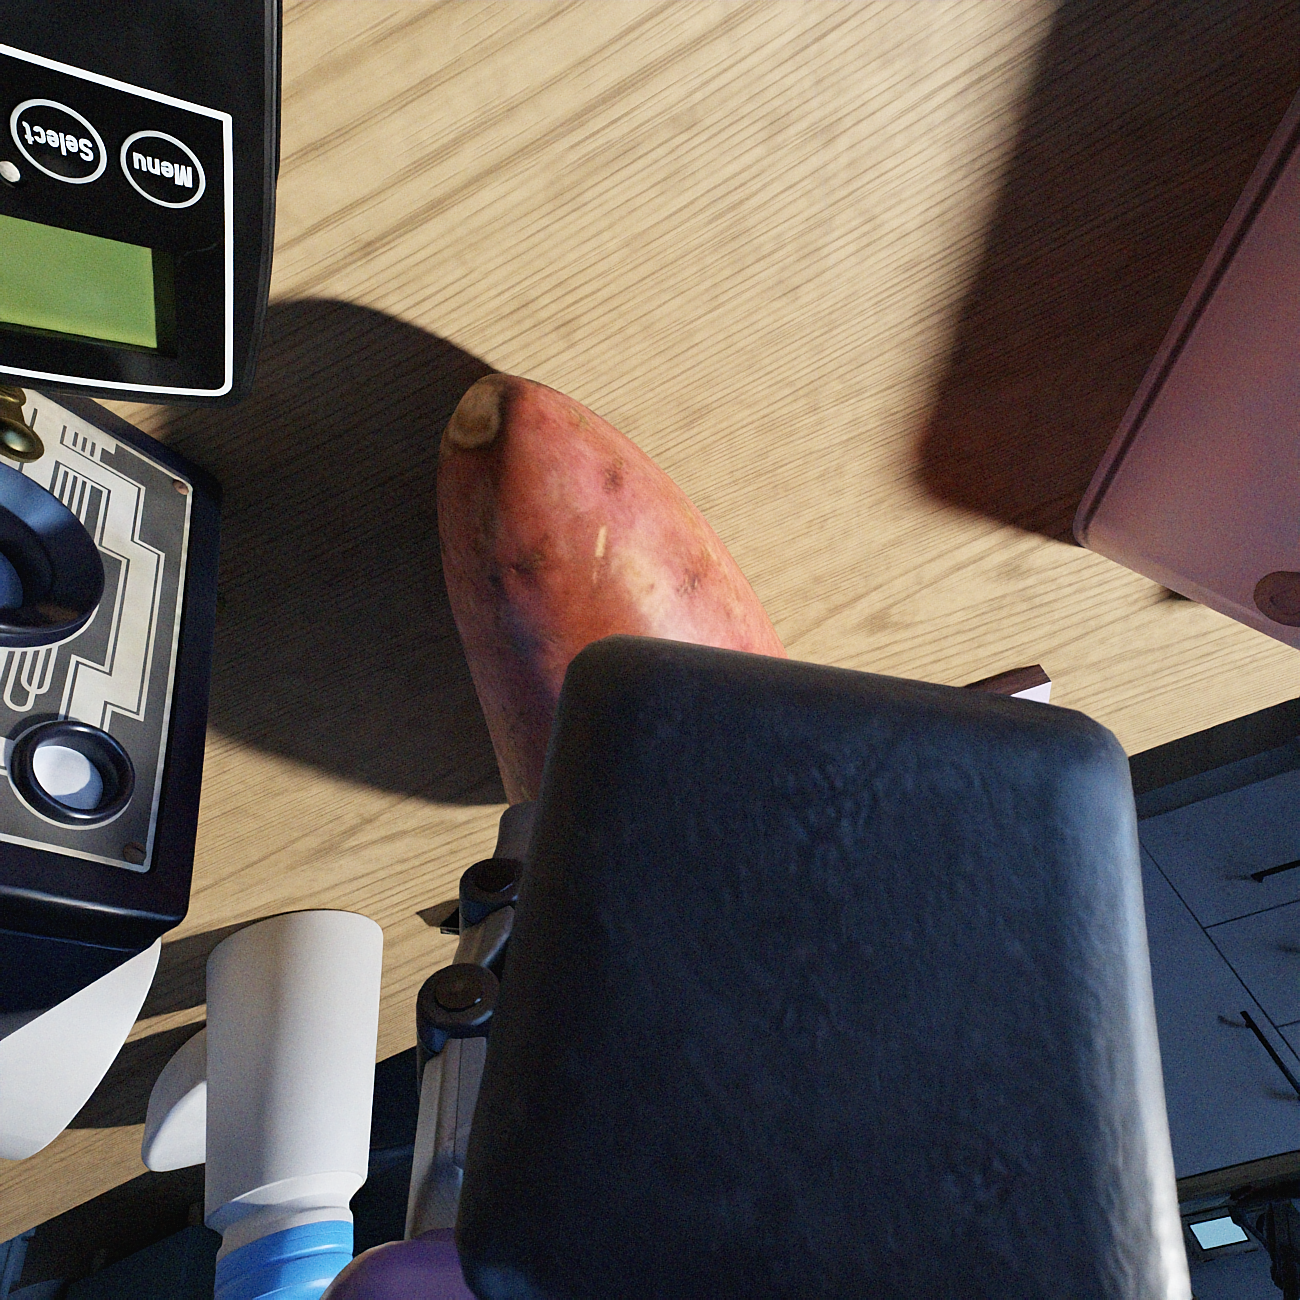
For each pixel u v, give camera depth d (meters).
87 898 0.128
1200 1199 2.031
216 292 0.149
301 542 0.221
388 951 0.392
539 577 0.175
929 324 0.218
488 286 0.184
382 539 0.225
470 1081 0.132
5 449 0.158
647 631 0.183
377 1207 3.567
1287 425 0.231
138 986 0.273
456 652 0.263
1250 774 2.365
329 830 0.314
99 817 0.135
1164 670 0.370
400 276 0.179
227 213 0.141
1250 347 0.228
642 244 0.186
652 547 0.181
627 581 0.178
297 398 0.193
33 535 0.154
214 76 0.129
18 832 0.127
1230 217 0.218
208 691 0.165
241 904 0.335
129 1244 3.044
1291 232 0.212
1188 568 0.268
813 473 0.244
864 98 0.177
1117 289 0.224
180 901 0.139
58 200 0.136
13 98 0.127
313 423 0.198
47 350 0.150
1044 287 0.219
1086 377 0.243
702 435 0.225
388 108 0.159
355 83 0.155
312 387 0.192
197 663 0.166
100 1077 0.264
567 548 0.173
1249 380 0.231
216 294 0.149
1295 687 0.404
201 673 0.166
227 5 0.124
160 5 0.123
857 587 0.285
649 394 0.212
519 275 0.184
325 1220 0.303
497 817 0.335
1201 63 0.190
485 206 0.173
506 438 0.170
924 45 0.173
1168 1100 2.054
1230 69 0.193
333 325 0.183
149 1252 2.879
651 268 0.190
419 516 0.223
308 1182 0.304
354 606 0.240
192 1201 2.933
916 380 0.229
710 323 0.203
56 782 0.136
